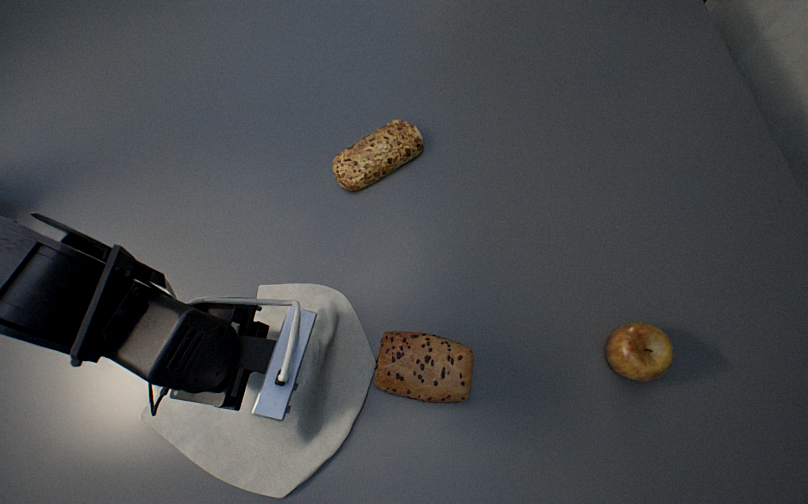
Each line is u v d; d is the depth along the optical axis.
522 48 0.750
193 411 0.546
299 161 0.674
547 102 0.710
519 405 0.547
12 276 0.276
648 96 0.712
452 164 0.670
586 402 0.548
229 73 0.735
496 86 0.722
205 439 0.535
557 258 0.615
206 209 0.646
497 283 0.603
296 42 0.758
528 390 0.553
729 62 0.735
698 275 0.605
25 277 0.278
